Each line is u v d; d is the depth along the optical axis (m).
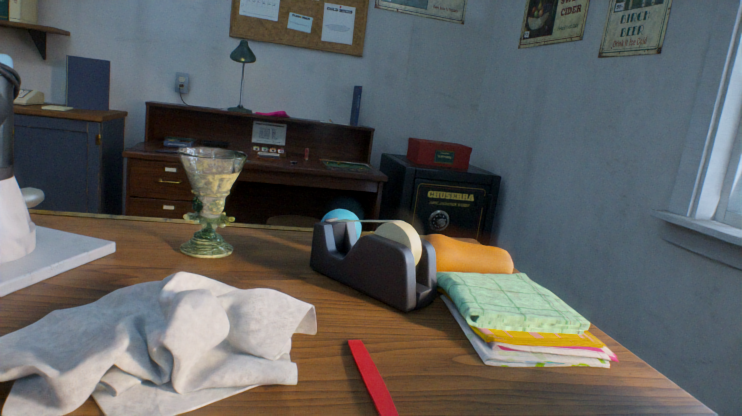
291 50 2.909
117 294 0.449
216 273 0.564
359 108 2.899
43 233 0.576
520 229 2.636
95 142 2.357
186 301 0.356
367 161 2.982
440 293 0.596
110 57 2.696
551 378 0.430
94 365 0.308
